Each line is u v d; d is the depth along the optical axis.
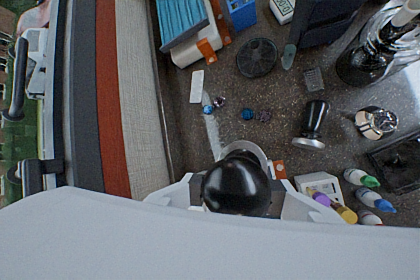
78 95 0.195
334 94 0.250
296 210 0.066
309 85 0.261
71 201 0.050
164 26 0.326
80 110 0.194
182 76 0.415
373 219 0.196
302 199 0.064
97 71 0.234
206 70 0.378
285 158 0.289
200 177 0.091
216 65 0.365
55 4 0.225
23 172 0.135
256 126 0.318
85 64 0.213
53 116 0.187
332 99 0.251
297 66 0.280
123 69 0.297
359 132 0.231
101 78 0.239
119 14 0.314
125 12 0.335
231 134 0.344
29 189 0.135
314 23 0.200
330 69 0.252
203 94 0.381
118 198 0.055
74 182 0.171
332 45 0.250
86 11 0.228
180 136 0.412
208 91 0.374
